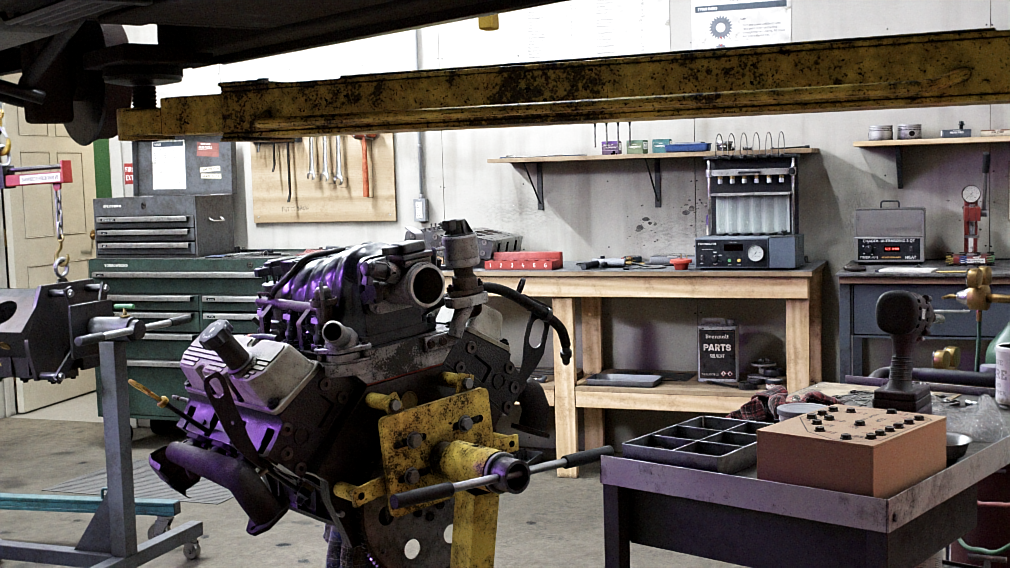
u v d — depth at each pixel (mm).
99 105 2210
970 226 4904
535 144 5727
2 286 7042
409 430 2264
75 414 7111
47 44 2021
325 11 1492
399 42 5921
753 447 2006
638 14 5496
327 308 2305
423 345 2379
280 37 1673
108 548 4002
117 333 3780
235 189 6219
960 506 2039
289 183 6134
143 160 6421
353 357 2237
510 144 5771
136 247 6008
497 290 2506
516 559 4211
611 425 5727
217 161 6262
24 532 4721
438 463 2277
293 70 6137
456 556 2256
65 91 2232
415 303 2244
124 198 6040
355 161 6042
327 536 2863
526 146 5744
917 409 2117
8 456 6060
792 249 4839
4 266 7072
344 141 6053
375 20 1521
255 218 6272
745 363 5478
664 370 5597
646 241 5585
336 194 6096
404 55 5918
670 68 1460
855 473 1767
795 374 4917
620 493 2035
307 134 1712
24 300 3860
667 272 5002
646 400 5147
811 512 1799
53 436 6510
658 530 2033
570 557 4215
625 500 2046
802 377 4908
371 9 1464
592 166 5641
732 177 5049
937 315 2328
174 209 5943
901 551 1860
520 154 5758
